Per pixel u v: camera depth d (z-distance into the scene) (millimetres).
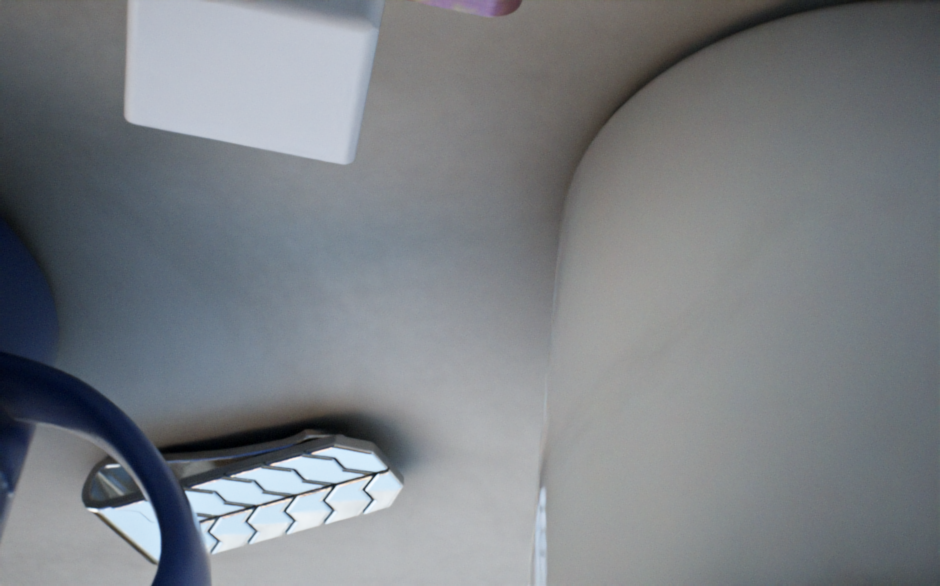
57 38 205
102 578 312
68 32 204
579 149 212
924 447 149
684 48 197
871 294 160
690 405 163
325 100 125
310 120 127
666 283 175
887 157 170
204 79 125
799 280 164
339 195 223
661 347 170
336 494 267
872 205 167
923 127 172
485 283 234
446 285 235
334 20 119
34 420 225
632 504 161
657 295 175
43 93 213
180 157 220
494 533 286
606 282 184
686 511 155
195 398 263
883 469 148
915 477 147
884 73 178
